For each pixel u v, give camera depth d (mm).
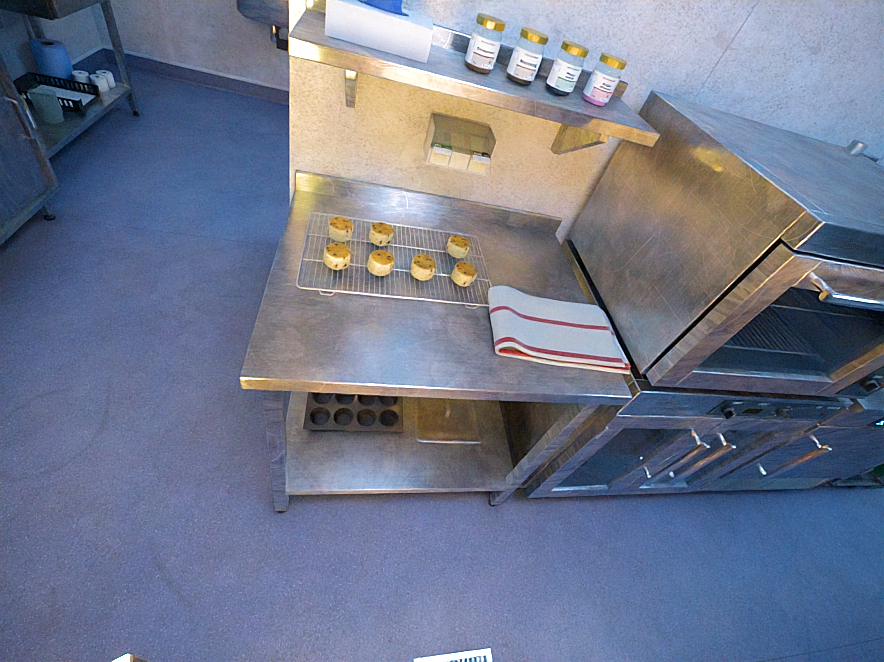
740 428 1274
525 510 1642
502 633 1333
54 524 1223
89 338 1648
